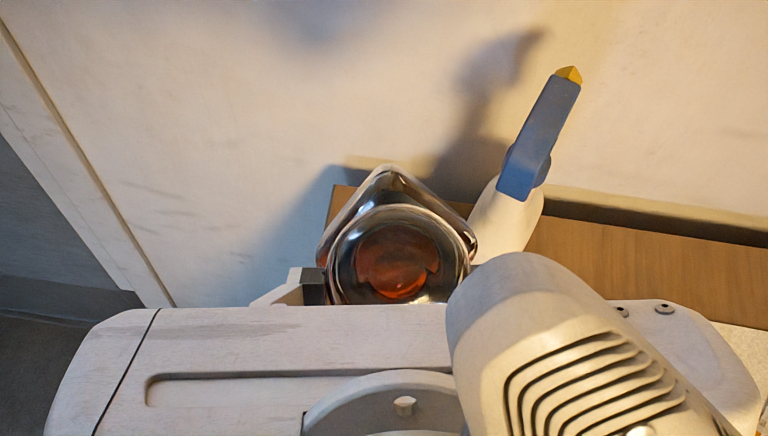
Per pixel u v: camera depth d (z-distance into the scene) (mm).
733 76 586
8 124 792
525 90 637
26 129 792
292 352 199
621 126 665
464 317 113
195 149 807
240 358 196
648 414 112
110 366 193
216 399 183
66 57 686
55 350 1480
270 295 246
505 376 108
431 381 165
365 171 800
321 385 188
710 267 719
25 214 1046
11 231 1113
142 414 173
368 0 566
